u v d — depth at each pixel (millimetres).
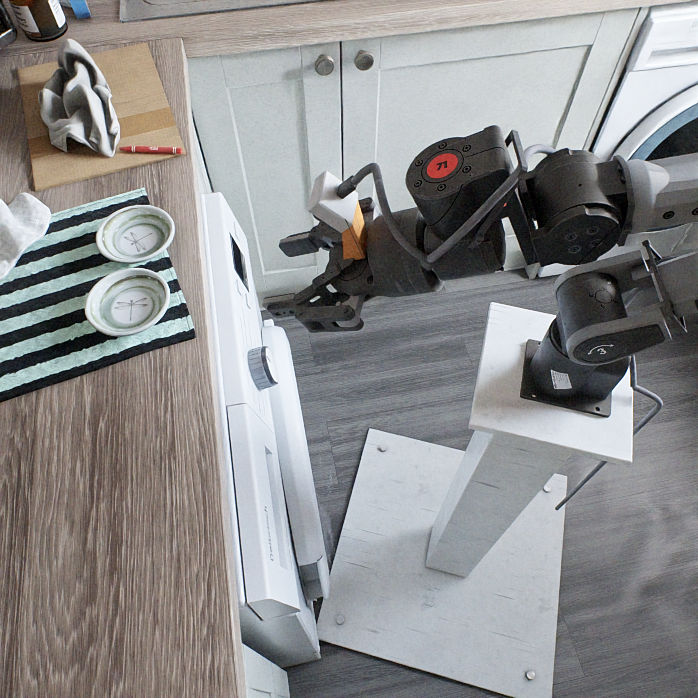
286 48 1084
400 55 1142
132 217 759
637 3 1129
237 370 737
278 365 910
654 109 1388
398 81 1196
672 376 1698
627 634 1340
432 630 1331
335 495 1510
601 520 1478
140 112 894
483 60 1195
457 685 1286
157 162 841
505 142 436
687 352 1742
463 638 1323
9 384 644
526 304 1834
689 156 432
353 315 503
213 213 881
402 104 1244
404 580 1388
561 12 1113
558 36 1177
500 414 657
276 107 1190
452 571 1376
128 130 871
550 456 749
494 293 1856
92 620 523
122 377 654
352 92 1188
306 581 1002
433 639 1322
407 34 1109
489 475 850
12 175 826
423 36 1118
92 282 720
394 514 1471
